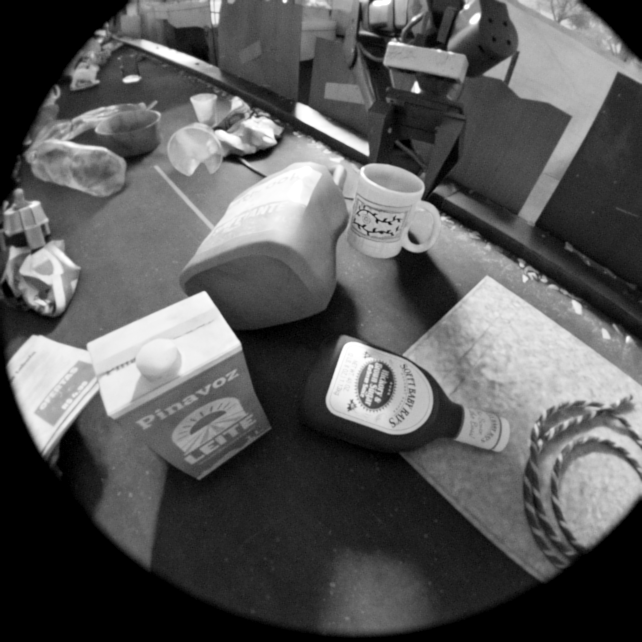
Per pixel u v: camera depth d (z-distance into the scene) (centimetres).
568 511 31.1
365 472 33.4
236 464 32.5
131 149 73.1
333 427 31.3
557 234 64.5
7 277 37.5
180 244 54.6
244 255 32.2
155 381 18.5
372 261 56.7
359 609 24.4
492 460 34.9
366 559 27.7
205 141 83.1
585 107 108.6
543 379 43.0
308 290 34.9
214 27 309.6
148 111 79.5
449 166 40.5
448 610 24.5
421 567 27.4
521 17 108.3
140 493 28.9
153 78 123.7
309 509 30.3
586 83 104.0
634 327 50.0
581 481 33.5
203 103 83.6
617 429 38.3
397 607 24.7
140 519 27.1
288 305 37.7
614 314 51.9
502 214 65.9
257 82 111.9
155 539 26.1
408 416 32.2
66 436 31.0
